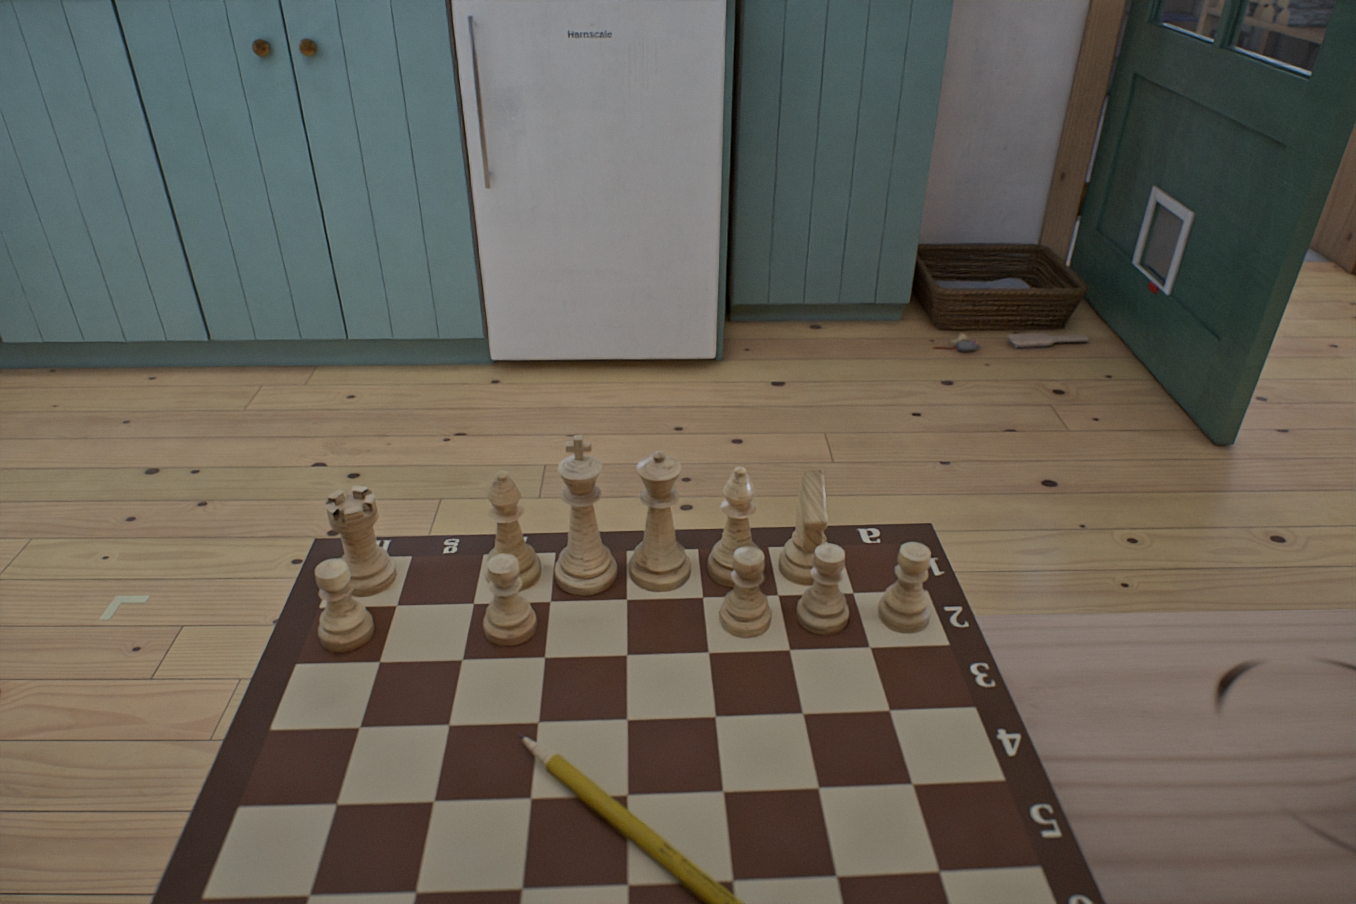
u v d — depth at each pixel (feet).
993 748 1.239
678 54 6.077
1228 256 6.362
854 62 6.911
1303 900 1.228
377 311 7.013
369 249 6.747
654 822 1.143
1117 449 6.441
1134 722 1.491
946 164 8.463
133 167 6.389
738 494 1.444
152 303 6.941
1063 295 7.810
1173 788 1.383
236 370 7.423
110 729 4.325
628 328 7.142
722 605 1.446
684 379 7.302
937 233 8.818
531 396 7.065
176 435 6.575
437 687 1.330
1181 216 6.927
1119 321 7.923
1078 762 1.425
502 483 1.430
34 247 6.684
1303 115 5.520
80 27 5.895
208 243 6.697
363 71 6.083
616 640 1.412
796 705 1.303
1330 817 1.337
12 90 6.093
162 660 4.708
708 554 1.589
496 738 1.253
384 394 7.088
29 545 5.501
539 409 6.897
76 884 3.655
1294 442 6.524
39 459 6.304
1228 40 6.389
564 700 1.310
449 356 7.470
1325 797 1.366
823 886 1.070
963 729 1.266
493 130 6.319
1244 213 6.176
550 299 7.001
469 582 1.525
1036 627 1.680
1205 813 1.345
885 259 7.761
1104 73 7.992
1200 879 1.256
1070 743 1.456
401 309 7.008
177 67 6.042
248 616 4.990
